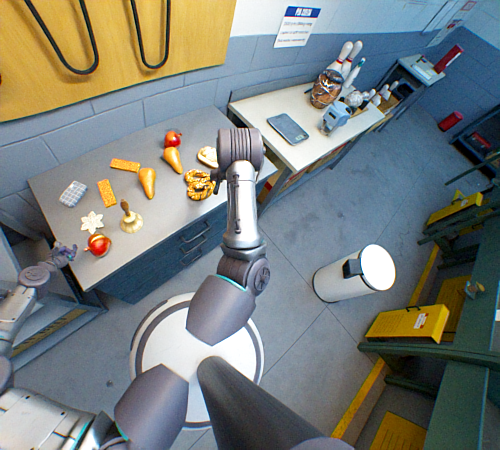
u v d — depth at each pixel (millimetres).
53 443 248
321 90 1280
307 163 1158
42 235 958
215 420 133
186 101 1008
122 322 1342
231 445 95
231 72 1029
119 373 1212
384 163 2843
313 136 1275
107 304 1360
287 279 1770
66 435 256
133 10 526
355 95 1421
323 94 1292
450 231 2011
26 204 807
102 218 750
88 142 811
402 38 2028
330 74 1208
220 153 379
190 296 405
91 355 1209
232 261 424
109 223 751
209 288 383
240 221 398
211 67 923
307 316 1684
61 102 607
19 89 517
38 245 935
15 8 423
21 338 778
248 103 1250
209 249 1557
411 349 1207
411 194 2744
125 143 902
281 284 1740
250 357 357
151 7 564
